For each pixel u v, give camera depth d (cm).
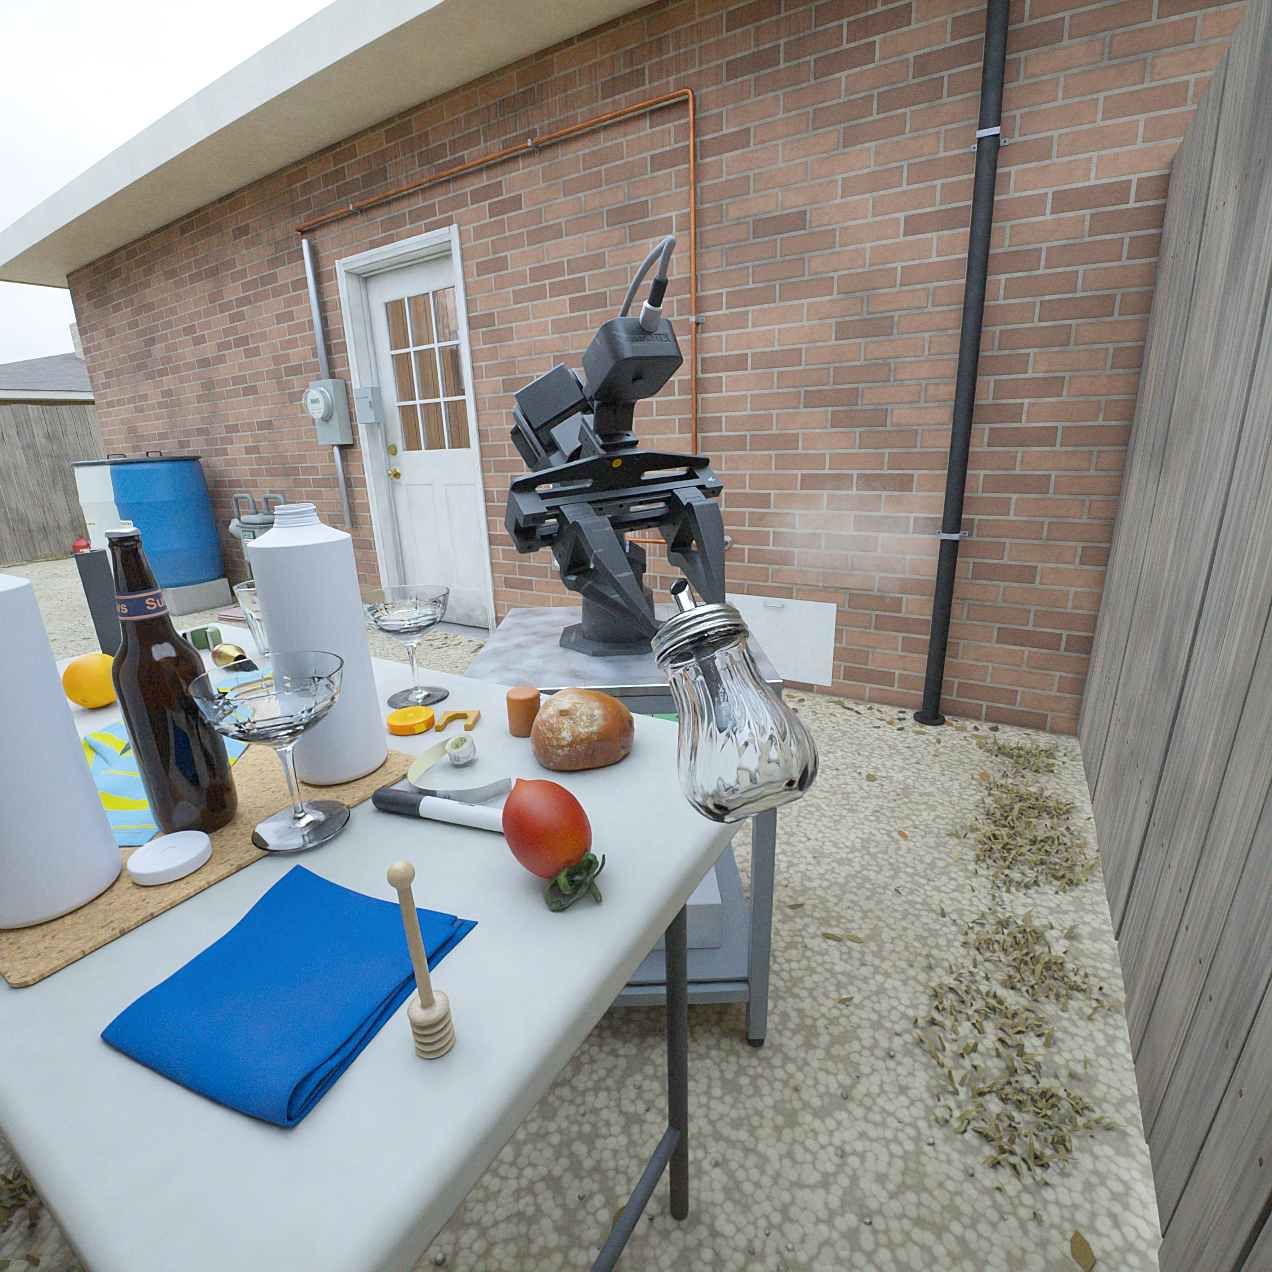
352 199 319.1
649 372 36.2
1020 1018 110.3
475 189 280.5
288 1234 23.2
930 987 118.1
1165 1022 87.9
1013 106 179.5
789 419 238.8
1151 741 118.2
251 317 387.4
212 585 448.4
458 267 295.0
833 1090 101.3
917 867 154.7
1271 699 71.1
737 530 261.9
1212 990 73.9
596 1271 64.2
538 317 282.3
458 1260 80.1
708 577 39.9
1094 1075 101.0
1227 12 151.2
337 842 48.1
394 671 85.9
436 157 286.3
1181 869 92.4
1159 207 169.6
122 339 477.7
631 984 107.2
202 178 344.6
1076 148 175.1
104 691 74.3
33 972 35.2
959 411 201.1
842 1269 77.9
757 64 210.3
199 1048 29.8
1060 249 183.7
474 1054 30.7
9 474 698.0
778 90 209.4
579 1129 96.7
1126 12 161.1
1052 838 163.3
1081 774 193.6
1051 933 131.7
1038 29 171.5
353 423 364.8
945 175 192.9
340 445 372.0
